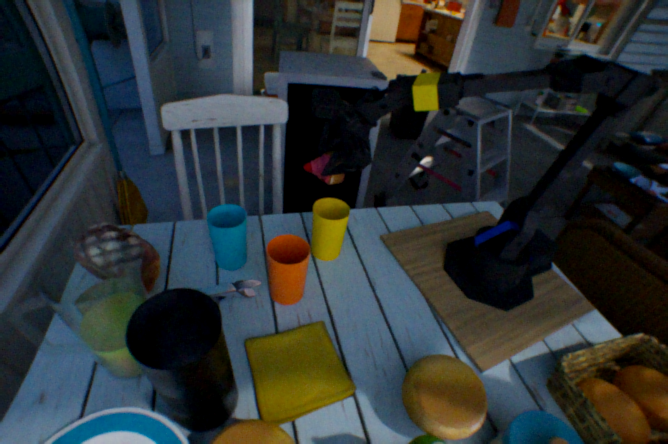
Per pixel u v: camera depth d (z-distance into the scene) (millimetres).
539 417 403
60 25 960
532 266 712
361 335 576
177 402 350
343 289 652
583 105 4187
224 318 571
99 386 448
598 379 493
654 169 2095
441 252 750
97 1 2383
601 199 2632
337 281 666
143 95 2080
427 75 516
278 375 499
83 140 1168
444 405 420
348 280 671
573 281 1249
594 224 1170
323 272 680
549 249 716
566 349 586
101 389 446
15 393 698
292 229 770
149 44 2684
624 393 470
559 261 1321
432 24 5634
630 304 1024
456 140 1558
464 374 459
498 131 1752
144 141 2513
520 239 590
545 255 705
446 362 471
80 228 1065
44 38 941
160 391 337
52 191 931
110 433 382
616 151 3630
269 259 542
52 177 1022
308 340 553
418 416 419
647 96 3472
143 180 2107
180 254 672
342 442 436
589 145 484
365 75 1441
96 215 1204
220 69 2991
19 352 718
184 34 2708
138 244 554
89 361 474
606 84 409
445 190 2403
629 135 3472
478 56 3487
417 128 2930
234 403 442
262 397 468
